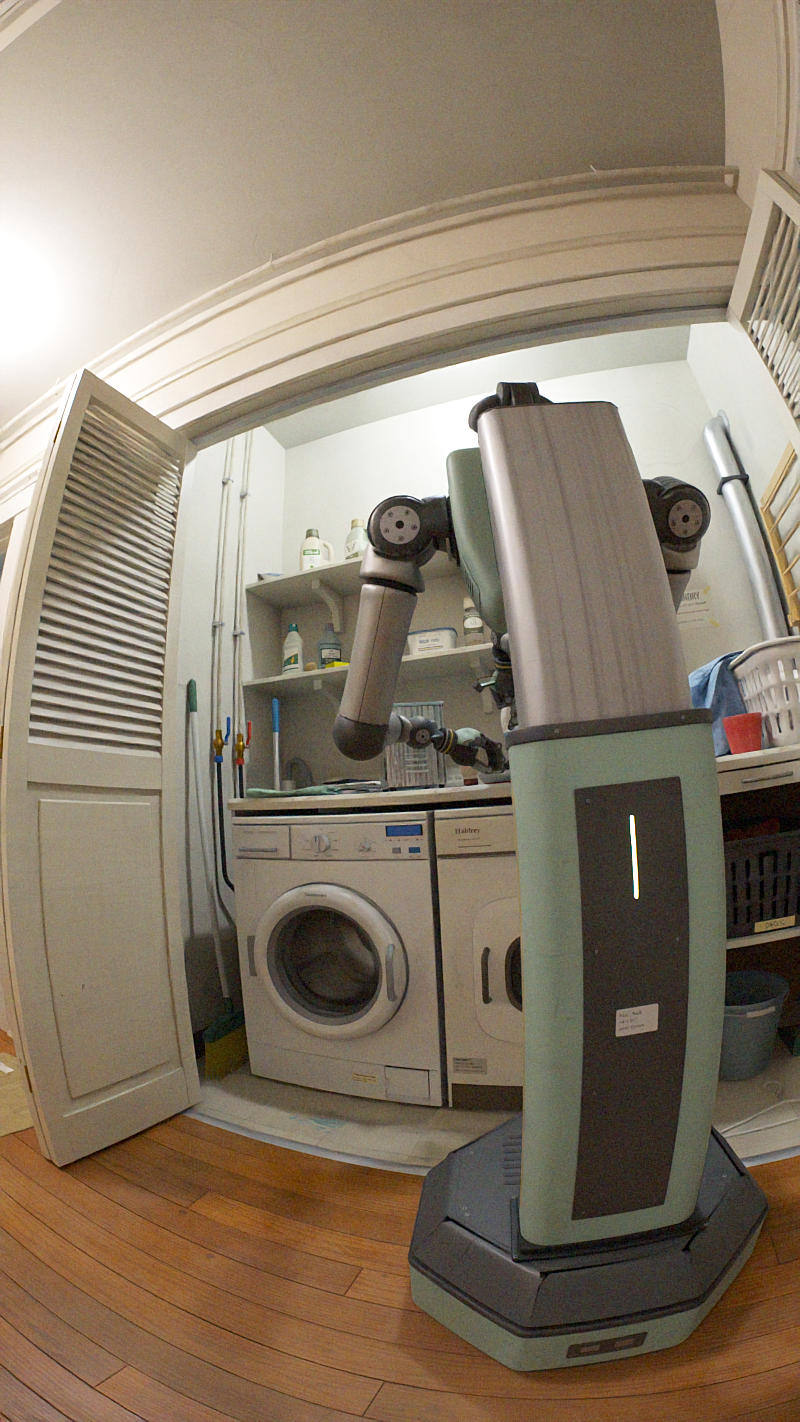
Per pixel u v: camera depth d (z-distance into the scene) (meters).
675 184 1.078
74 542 1.139
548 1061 0.441
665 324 1.125
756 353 0.947
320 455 2.544
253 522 2.270
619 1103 0.409
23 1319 0.222
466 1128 0.995
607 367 2.061
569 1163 0.400
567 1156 0.403
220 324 1.616
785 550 1.489
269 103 0.886
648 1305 0.250
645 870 0.468
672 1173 0.369
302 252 1.395
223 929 1.685
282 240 1.415
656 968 0.441
